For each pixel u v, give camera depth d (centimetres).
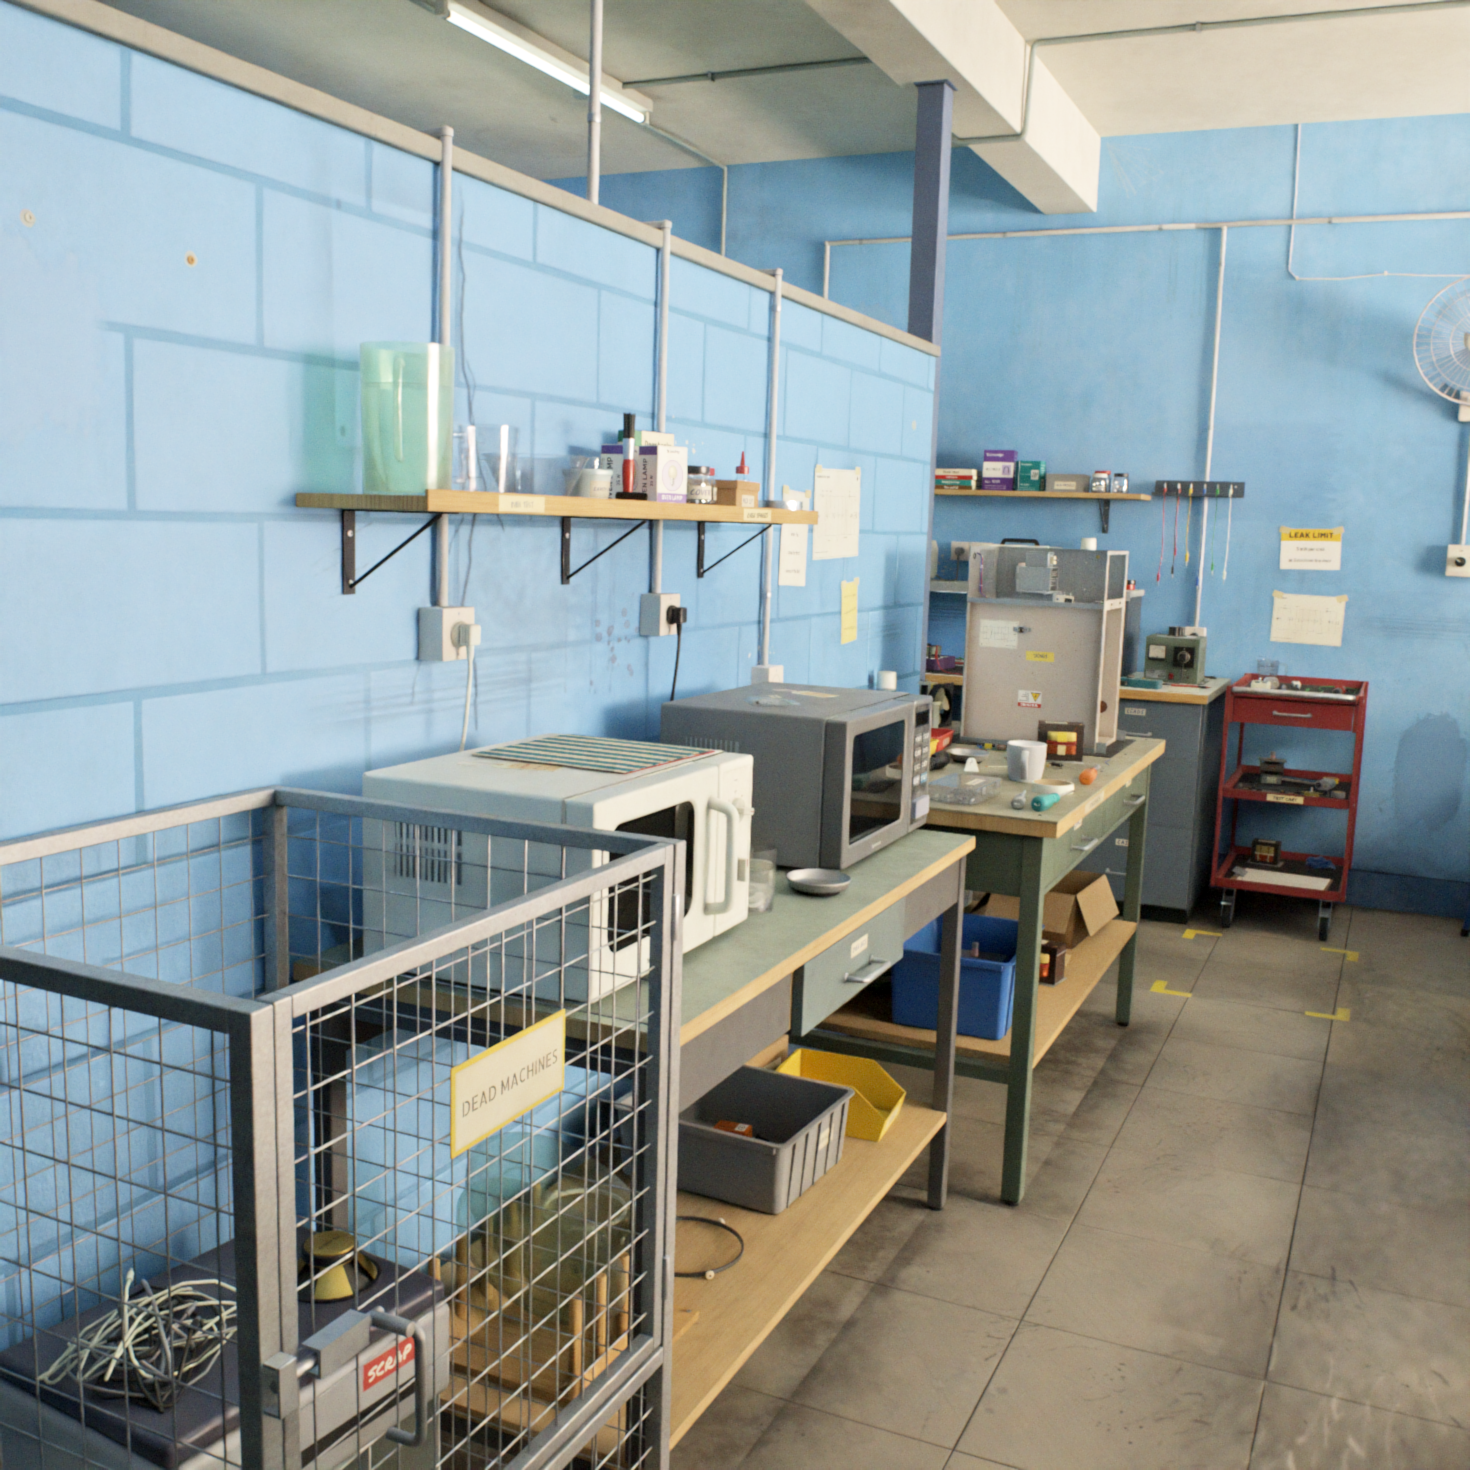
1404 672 527.3
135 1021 164.8
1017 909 369.6
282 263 175.3
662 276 258.2
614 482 237.4
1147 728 501.5
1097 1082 359.6
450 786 175.2
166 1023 169.5
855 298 598.1
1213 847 557.3
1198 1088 357.3
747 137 569.6
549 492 233.8
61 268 146.9
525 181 217.6
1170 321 547.3
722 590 295.5
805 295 317.1
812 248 603.3
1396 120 507.1
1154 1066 371.5
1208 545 551.1
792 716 241.6
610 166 623.8
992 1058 293.5
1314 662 539.9
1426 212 506.6
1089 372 562.1
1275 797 491.3
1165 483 547.4
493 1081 127.1
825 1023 308.3
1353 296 519.8
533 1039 132.6
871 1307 251.7
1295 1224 286.9
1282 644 544.0
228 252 167.3
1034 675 368.6
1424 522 518.7
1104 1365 235.7
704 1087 180.2
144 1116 167.4
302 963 187.1
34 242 143.7
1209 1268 268.4
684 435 274.5
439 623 204.4
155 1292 151.6
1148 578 561.9
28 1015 151.3
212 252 165.1
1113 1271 266.5
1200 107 506.5
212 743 172.2
